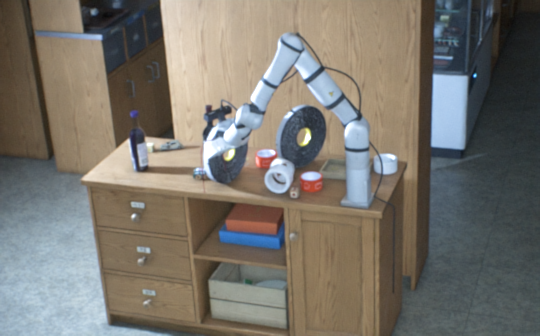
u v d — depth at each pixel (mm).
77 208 5500
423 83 4204
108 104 5630
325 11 4084
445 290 4568
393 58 4085
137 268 4199
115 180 4036
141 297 4267
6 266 4928
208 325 4220
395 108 4185
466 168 5796
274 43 4222
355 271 3870
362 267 3841
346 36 4105
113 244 4180
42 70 5664
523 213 5245
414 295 4538
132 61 5847
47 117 6100
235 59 4315
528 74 7271
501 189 5521
